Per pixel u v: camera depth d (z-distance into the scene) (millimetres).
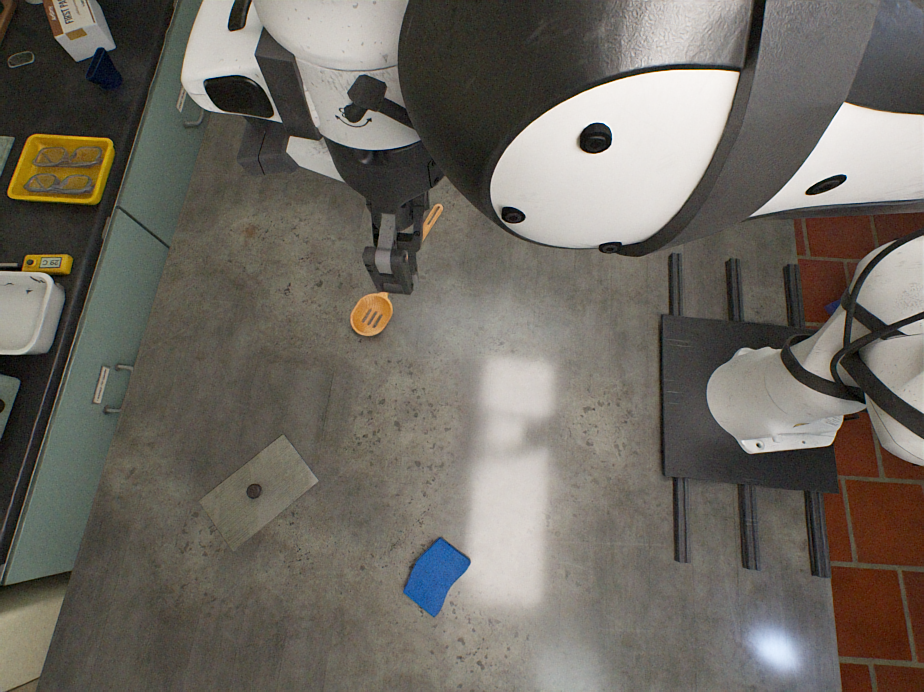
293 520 802
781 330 875
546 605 769
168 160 1094
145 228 1039
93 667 740
